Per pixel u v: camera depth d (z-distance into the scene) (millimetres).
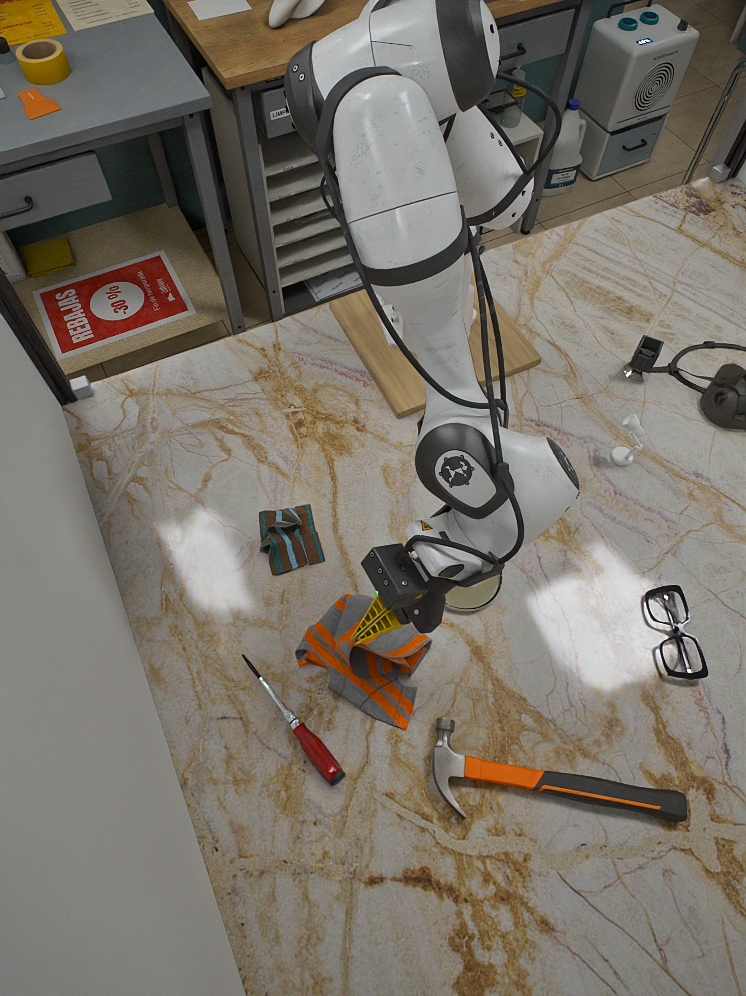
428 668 959
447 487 693
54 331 2125
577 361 1249
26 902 371
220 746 903
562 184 2729
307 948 791
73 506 935
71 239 2345
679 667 963
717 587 1026
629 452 1123
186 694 937
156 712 918
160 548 1049
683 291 1344
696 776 890
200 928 695
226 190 2383
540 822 861
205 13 1754
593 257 1391
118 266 2275
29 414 897
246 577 1026
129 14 1706
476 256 664
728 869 837
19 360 981
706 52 3343
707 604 1012
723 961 789
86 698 632
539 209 2728
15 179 1501
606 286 1349
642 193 2786
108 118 1484
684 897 821
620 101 2516
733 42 3373
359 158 586
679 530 1074
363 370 1233
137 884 561
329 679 950
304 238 2295
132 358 2311
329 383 1217
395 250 608
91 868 479
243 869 831
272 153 1990
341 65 627
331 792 876
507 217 930
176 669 954
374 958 787
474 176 885
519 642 979
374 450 1145
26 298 2200
